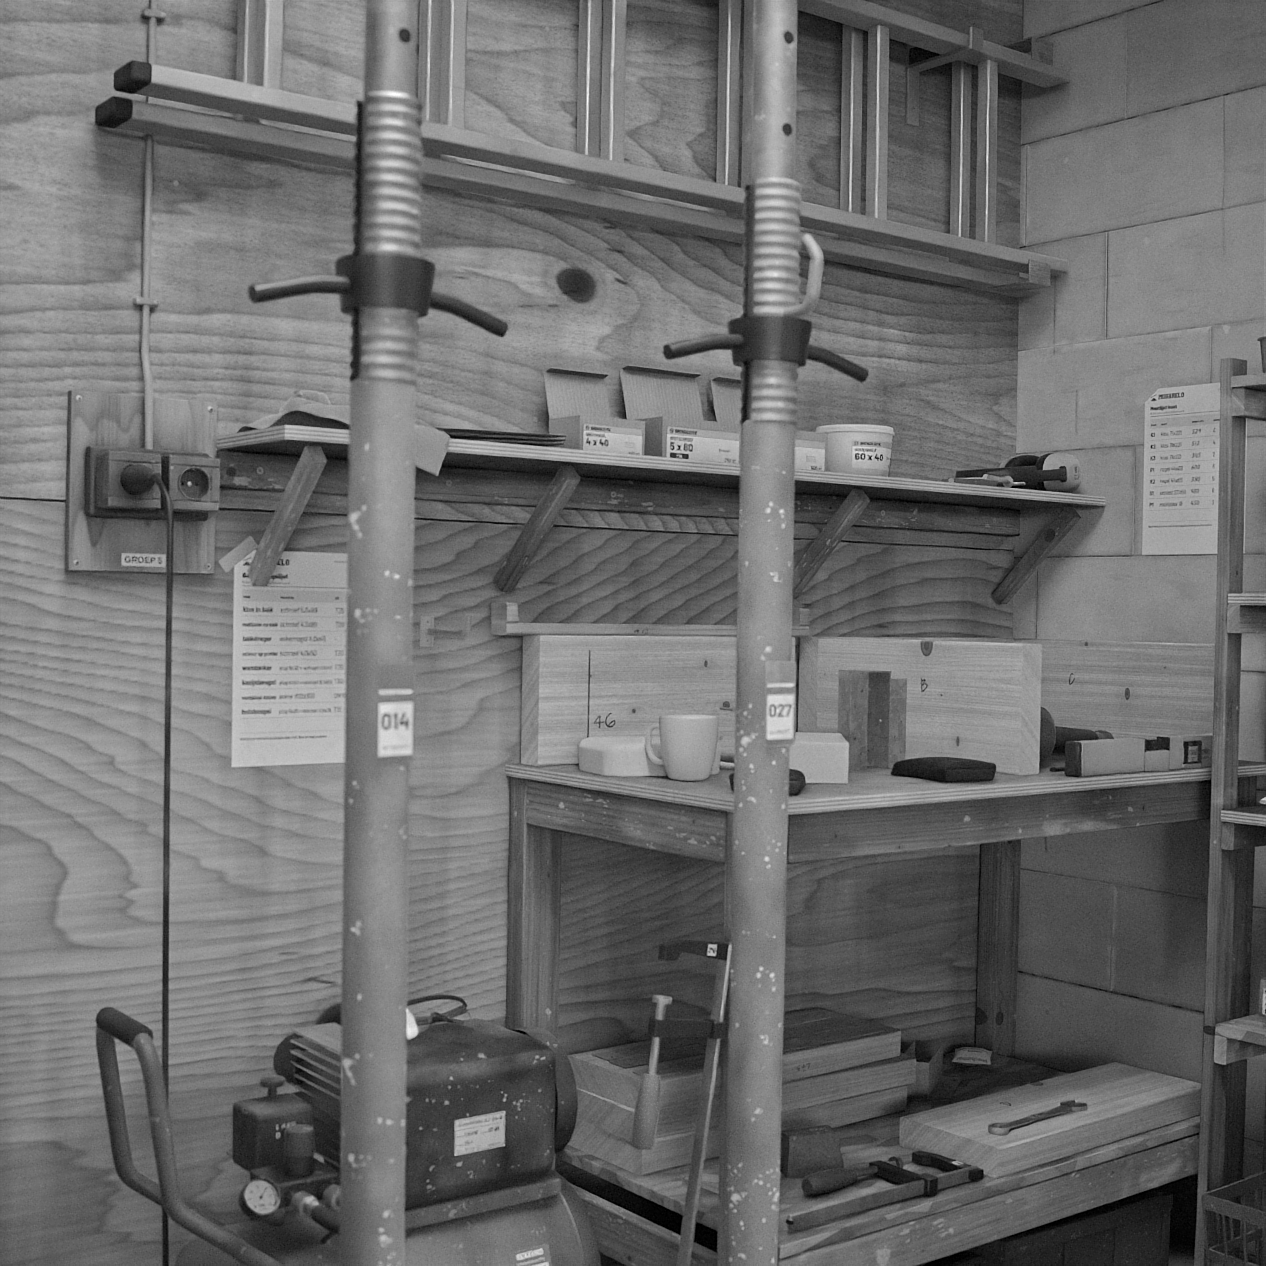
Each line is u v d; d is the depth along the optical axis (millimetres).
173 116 2170
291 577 2376
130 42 2214
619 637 2660
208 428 2280
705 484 2776
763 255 1828
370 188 1541
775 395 1829
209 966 2317
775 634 1836
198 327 2284
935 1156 2539
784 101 1832
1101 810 2601
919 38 2939
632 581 2740
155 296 2246
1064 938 3205
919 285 3124
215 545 2308
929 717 2704
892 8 3066
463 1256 2148
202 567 2280
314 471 2188
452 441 2272
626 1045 2700
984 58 3037
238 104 2175
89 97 2183
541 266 2618
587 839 2699
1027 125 3276
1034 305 3265
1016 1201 2507
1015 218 3282
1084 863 3168
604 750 2438
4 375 2129
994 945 3225
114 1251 2243
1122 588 3104
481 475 2534
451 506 2532
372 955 1552
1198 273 2975
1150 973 3051
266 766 2362
